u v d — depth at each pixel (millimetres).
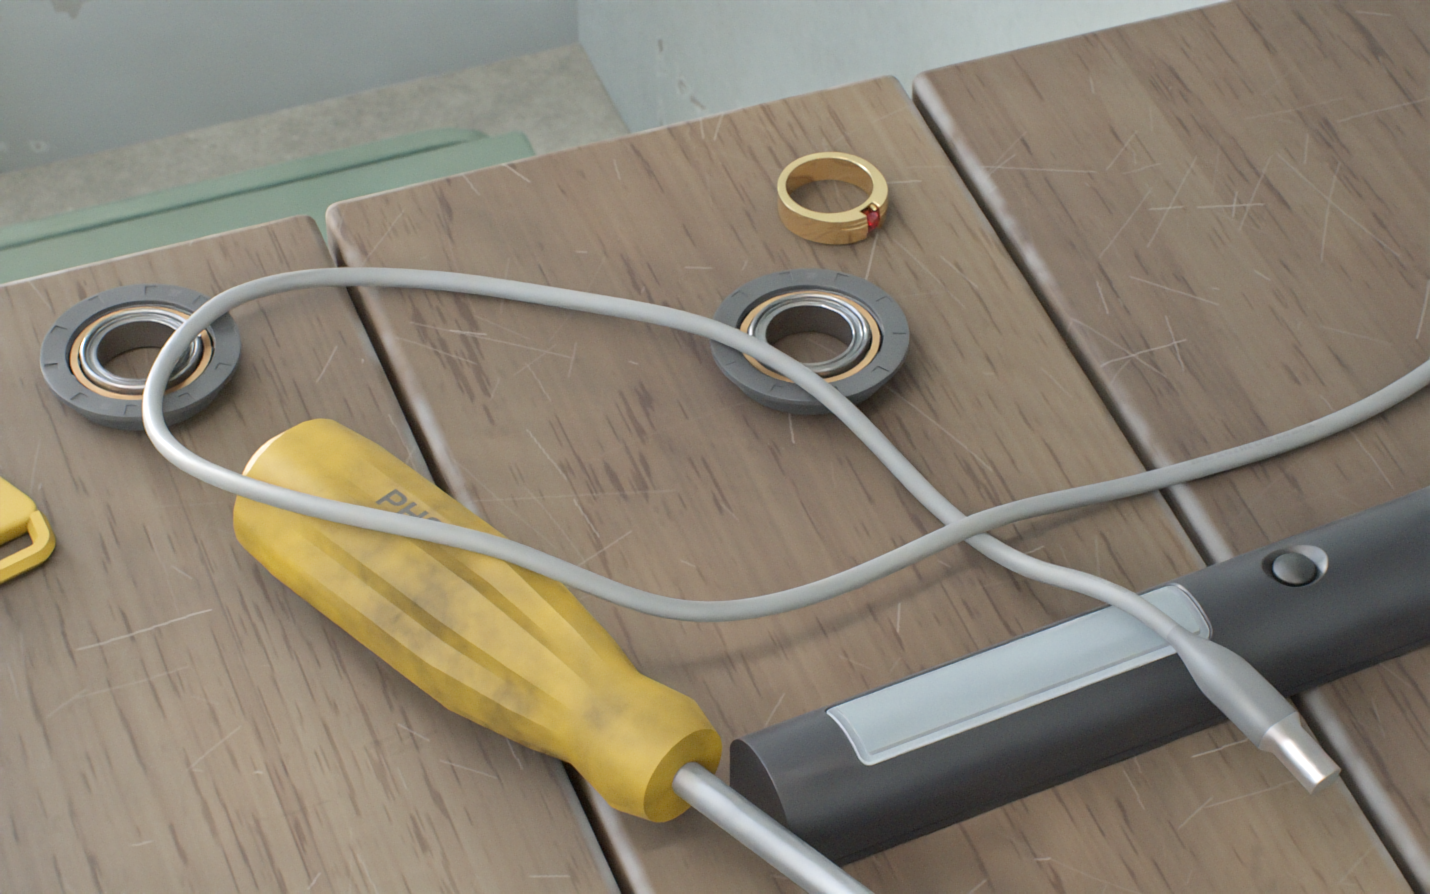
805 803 707
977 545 764
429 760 736
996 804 725
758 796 716
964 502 781
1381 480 784
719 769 733
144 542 776
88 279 829
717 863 718
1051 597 763
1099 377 809
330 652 755
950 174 850
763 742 712
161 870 718
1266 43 879
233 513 781
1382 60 875
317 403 802
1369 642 744
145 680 750
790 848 696
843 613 761
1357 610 740
